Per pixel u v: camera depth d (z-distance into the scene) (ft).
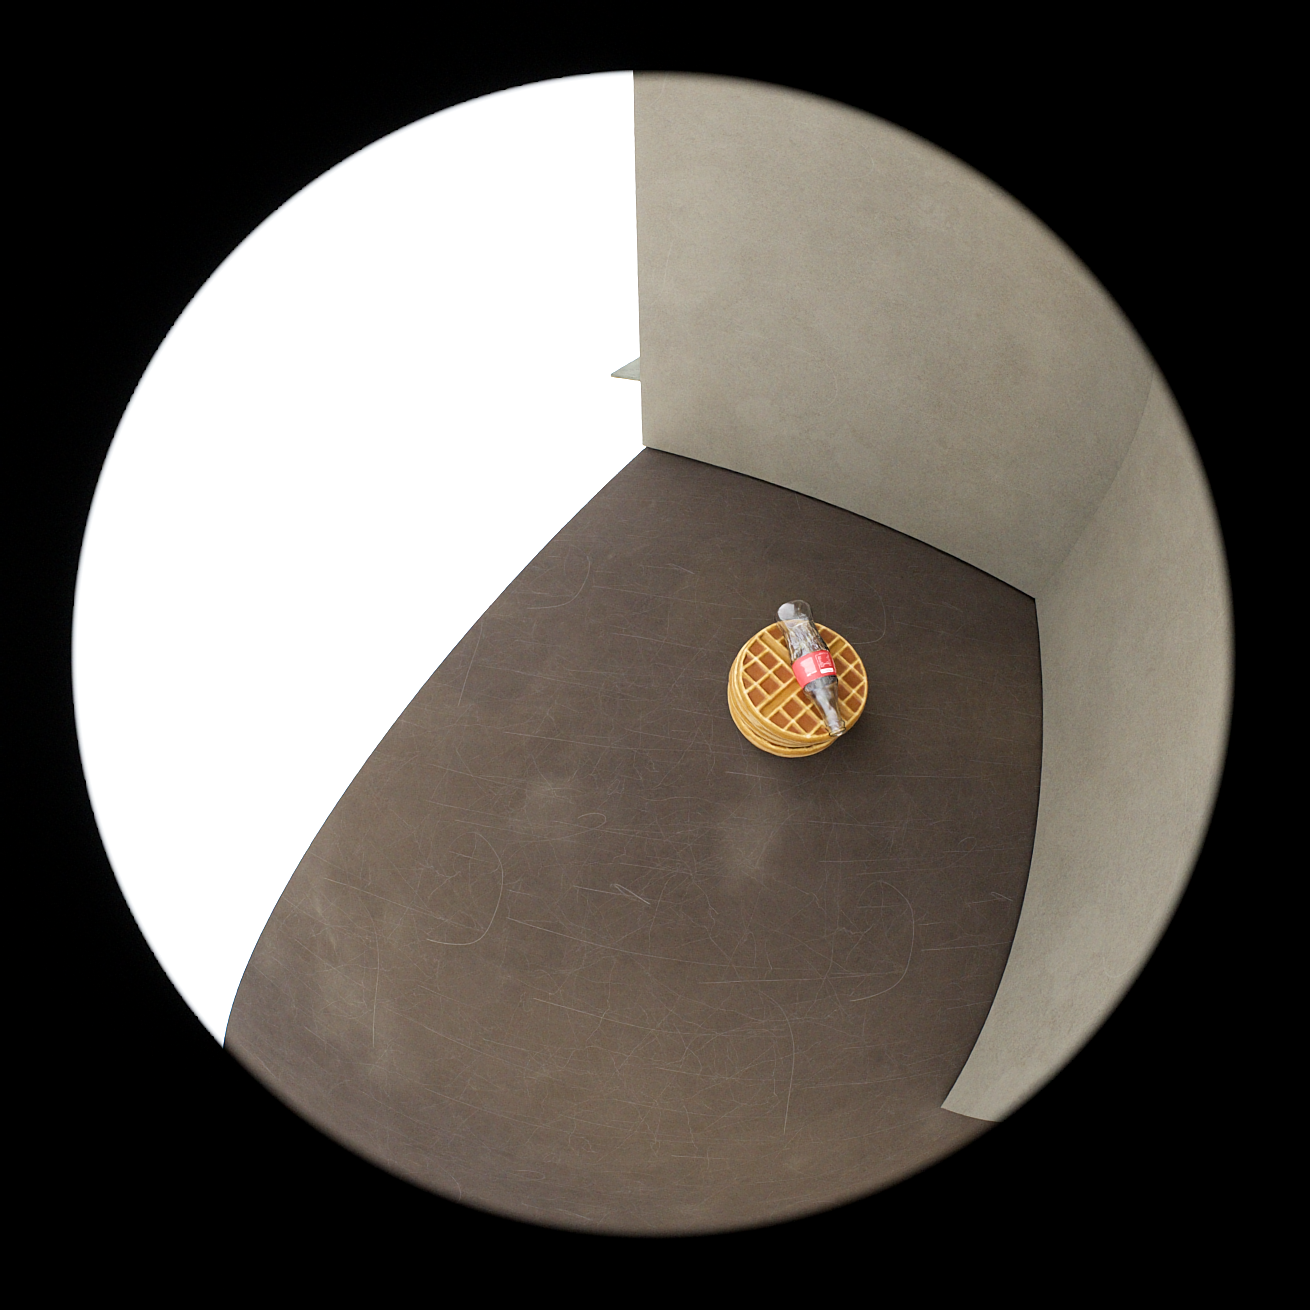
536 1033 1.284
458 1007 1.317
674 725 2.038
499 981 1.400
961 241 1.127
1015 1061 0.722
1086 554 1.811
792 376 2.322
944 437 2.094
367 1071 1.046
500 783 1.880
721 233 1.748
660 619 2.376
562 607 2.430
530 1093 1.120
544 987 1.399
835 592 2.483
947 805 1.762
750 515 2.860
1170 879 0.508
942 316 1.555
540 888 1.629
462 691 2.140
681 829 1.772
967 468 2.145
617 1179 0.858
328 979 1.287
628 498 2.964
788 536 2.747
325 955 1.353
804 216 1.468
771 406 2.554
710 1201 0.750
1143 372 0.834
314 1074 0.933
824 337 2.025
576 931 1.535
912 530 2.695
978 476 2.135
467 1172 0.777
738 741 1.989
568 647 2.282
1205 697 0.614
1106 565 1.568
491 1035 1.261
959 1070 1.006
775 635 1.944
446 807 1.808
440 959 1.429
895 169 0.947
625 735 2.012
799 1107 1.060
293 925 1.402
